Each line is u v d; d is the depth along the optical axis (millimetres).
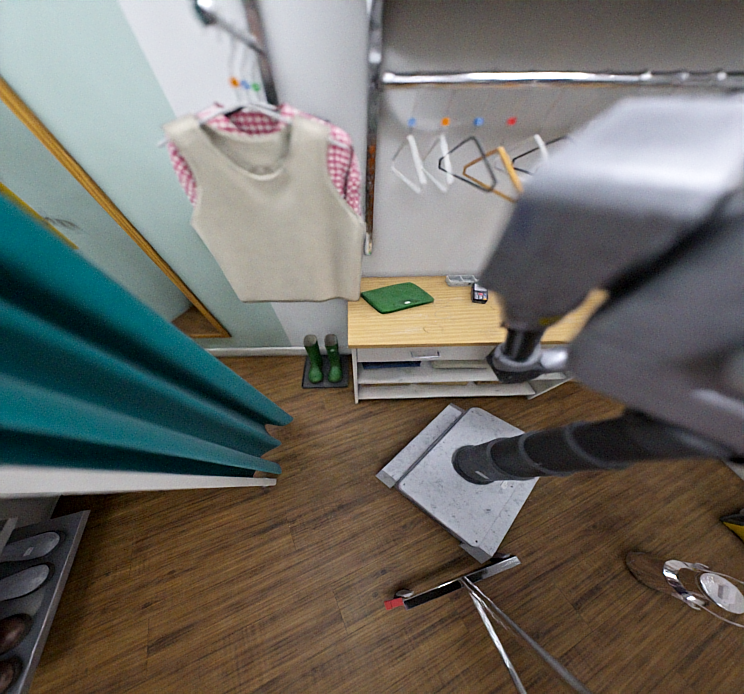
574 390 1630
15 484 291
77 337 456
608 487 1213
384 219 934
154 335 482
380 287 1123
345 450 1349
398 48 566
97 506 1163
